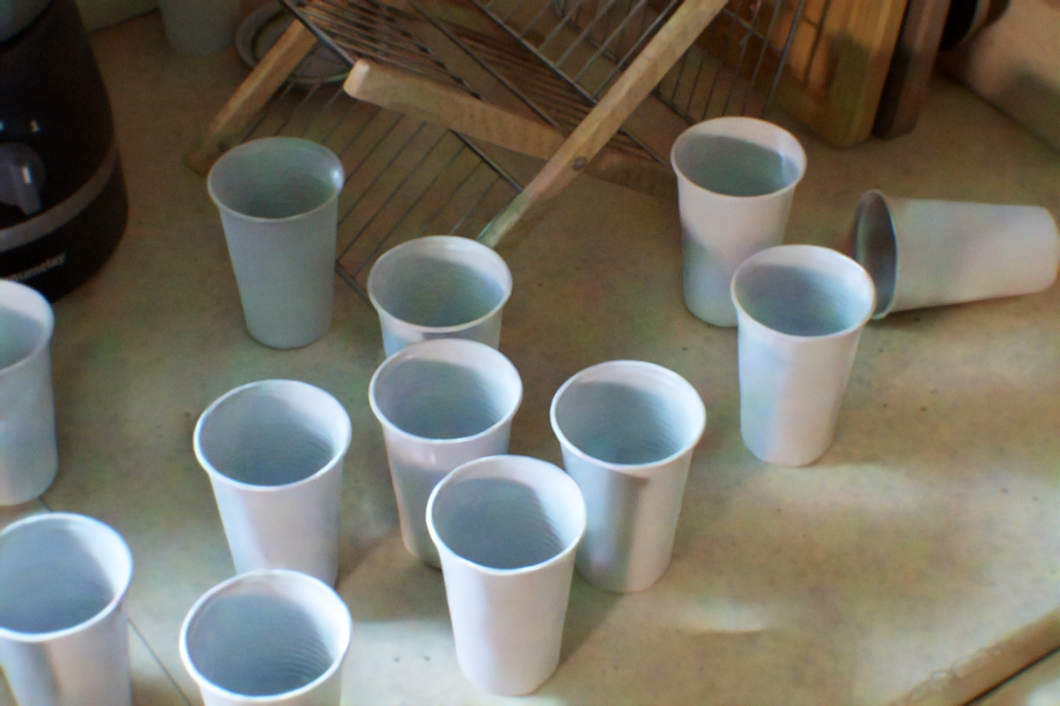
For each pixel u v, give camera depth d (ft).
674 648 3.351
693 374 3.799
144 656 3.336
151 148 4.261
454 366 3.406
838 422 3.713
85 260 3.871
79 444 3.667
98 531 3.102
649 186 3.922
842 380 3.519
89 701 3.095
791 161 3.771
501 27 3.891
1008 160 4.244
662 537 3.357
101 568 3.141
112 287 3.960
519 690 3.270
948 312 3.920
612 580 3.406
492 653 3.202
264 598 3.054
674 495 3.295
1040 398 3.758
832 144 4.254
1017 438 3.687
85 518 3.103
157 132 4.299
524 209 3.694
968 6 4.145
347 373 3.797
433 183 3.859
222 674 3.085
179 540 3.510
